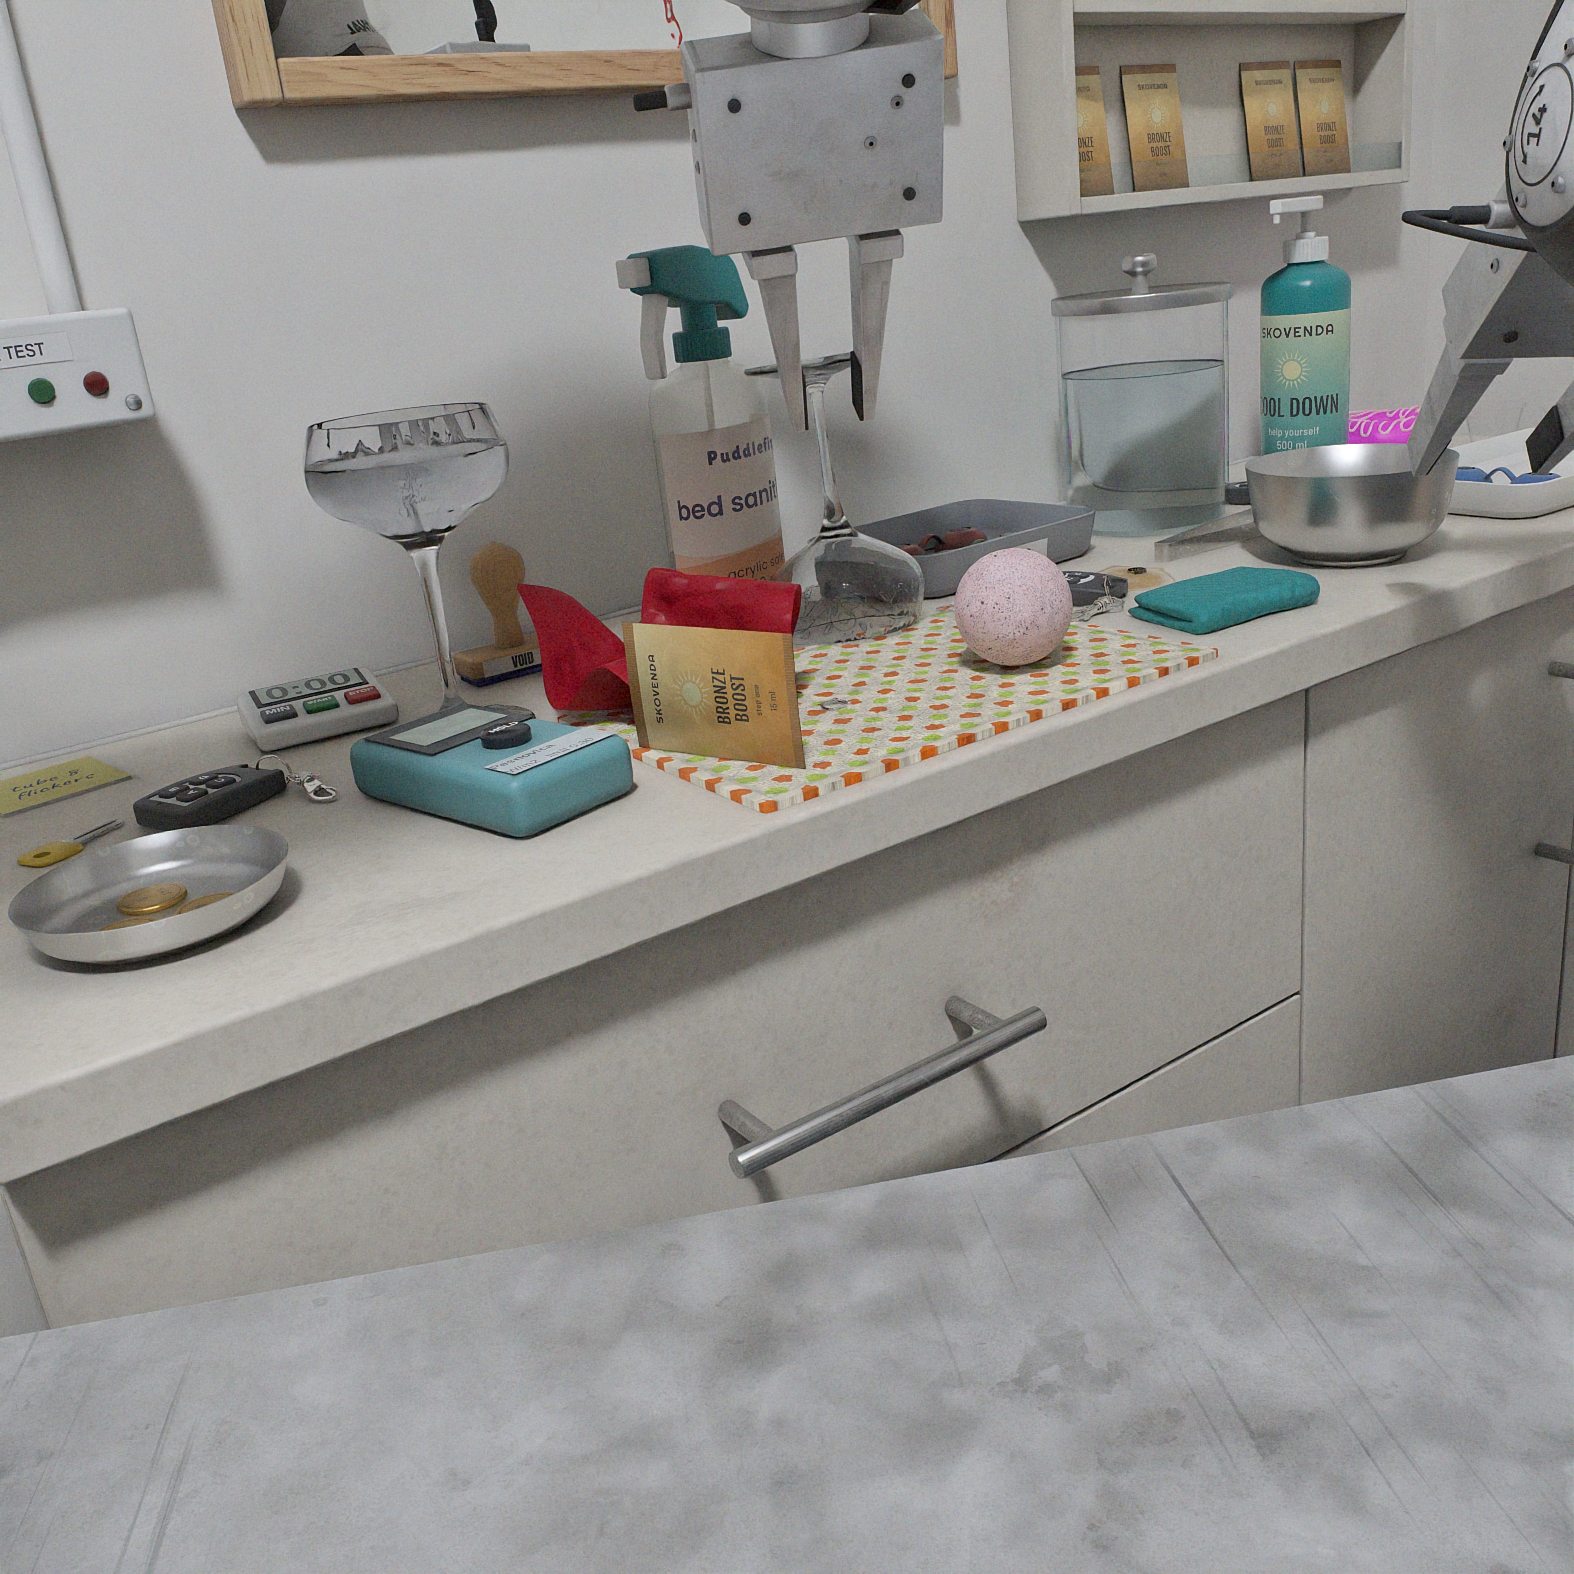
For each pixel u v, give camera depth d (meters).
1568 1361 0.342
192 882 0.580
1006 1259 0.398
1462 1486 0.312
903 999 0.675
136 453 0.796
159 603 0.820
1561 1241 0.381
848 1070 0.665
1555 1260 0.374
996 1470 0.330
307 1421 0.367
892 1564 0.309
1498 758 0.933
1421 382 1.447
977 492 1.147
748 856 0.580
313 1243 0.531
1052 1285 0.386
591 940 0.547
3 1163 0.443
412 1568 0.321
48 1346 0.405
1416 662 0.855
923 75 0.660
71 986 0.508
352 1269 0.542
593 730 0.634
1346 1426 0.331
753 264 0.711
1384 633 0.796
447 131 0.853
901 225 0.708
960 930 0.686
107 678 0.813
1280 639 0.756
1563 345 0.631
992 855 0.687
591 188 0.911
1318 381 1.138
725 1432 0.349
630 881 0.551
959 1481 0.328
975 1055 0.647
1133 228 1.180
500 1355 0.383
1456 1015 0.975
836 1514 0.323
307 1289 0.417
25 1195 0.468
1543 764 0.968
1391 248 1.374
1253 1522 0.309
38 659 0.791
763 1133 0.601
